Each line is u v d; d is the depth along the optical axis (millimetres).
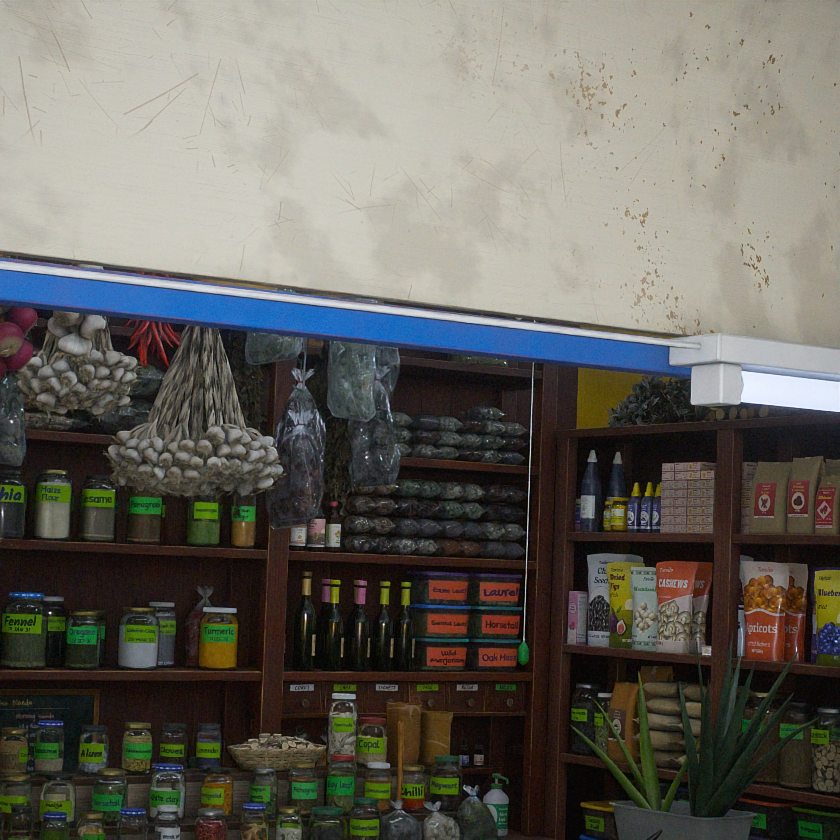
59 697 6478
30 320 3524
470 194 1610
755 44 1787
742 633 6640
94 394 4628
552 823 7134
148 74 1457
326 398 5517
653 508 6822
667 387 7011
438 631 7001
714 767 4849
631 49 1708
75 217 1421
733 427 6470
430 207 1588
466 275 1604
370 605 7150
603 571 7114
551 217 1654
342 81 1548
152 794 5115
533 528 7241
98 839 4868
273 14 1517
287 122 1519
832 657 6078
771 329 1783
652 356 1695
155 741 6668
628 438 7133
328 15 1543
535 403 7606
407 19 1583
